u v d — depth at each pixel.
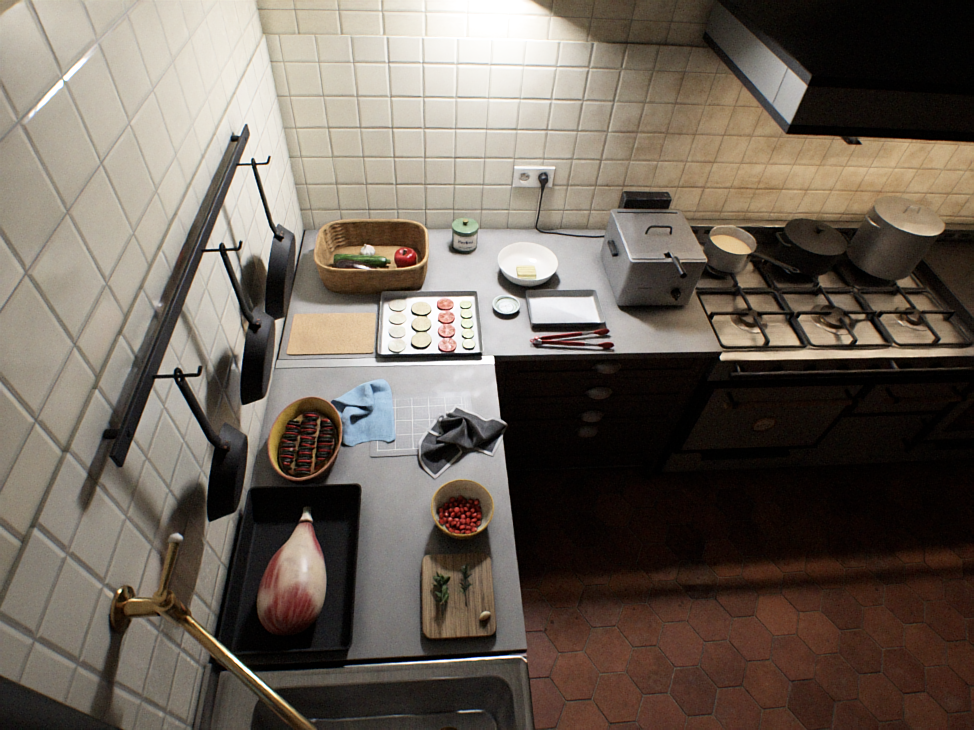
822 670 2.147
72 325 0.789
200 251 1.145
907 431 2.482
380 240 2.216
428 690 1.320
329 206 2.218
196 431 1.194
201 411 1.021
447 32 1.788
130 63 0.951
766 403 2.105
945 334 2.148
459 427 1.634
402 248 2.093
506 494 1.566
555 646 2.165
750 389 2.140
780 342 2.069
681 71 1.920
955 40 1.358
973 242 2.519
